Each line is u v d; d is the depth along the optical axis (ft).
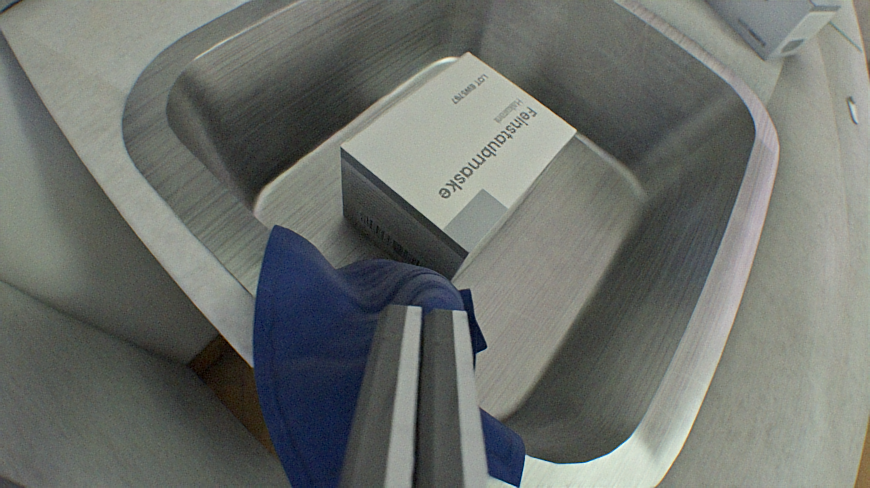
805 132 0.905
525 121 0.892
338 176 1.100
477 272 1.042
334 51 0.946
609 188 1.239
